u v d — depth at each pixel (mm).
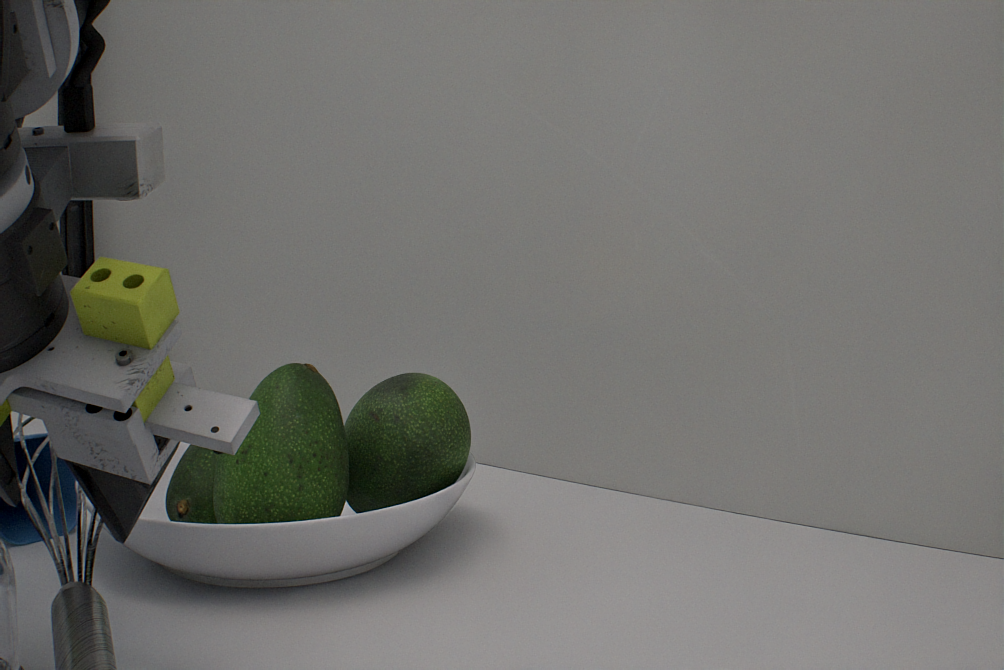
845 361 619
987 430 568
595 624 510
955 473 583
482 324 794
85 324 362
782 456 653
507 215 767
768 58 625
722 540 626
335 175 877
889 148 585
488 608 532
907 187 581
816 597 532
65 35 346
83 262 1150
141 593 544
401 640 493
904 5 566
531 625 510
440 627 509
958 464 581
